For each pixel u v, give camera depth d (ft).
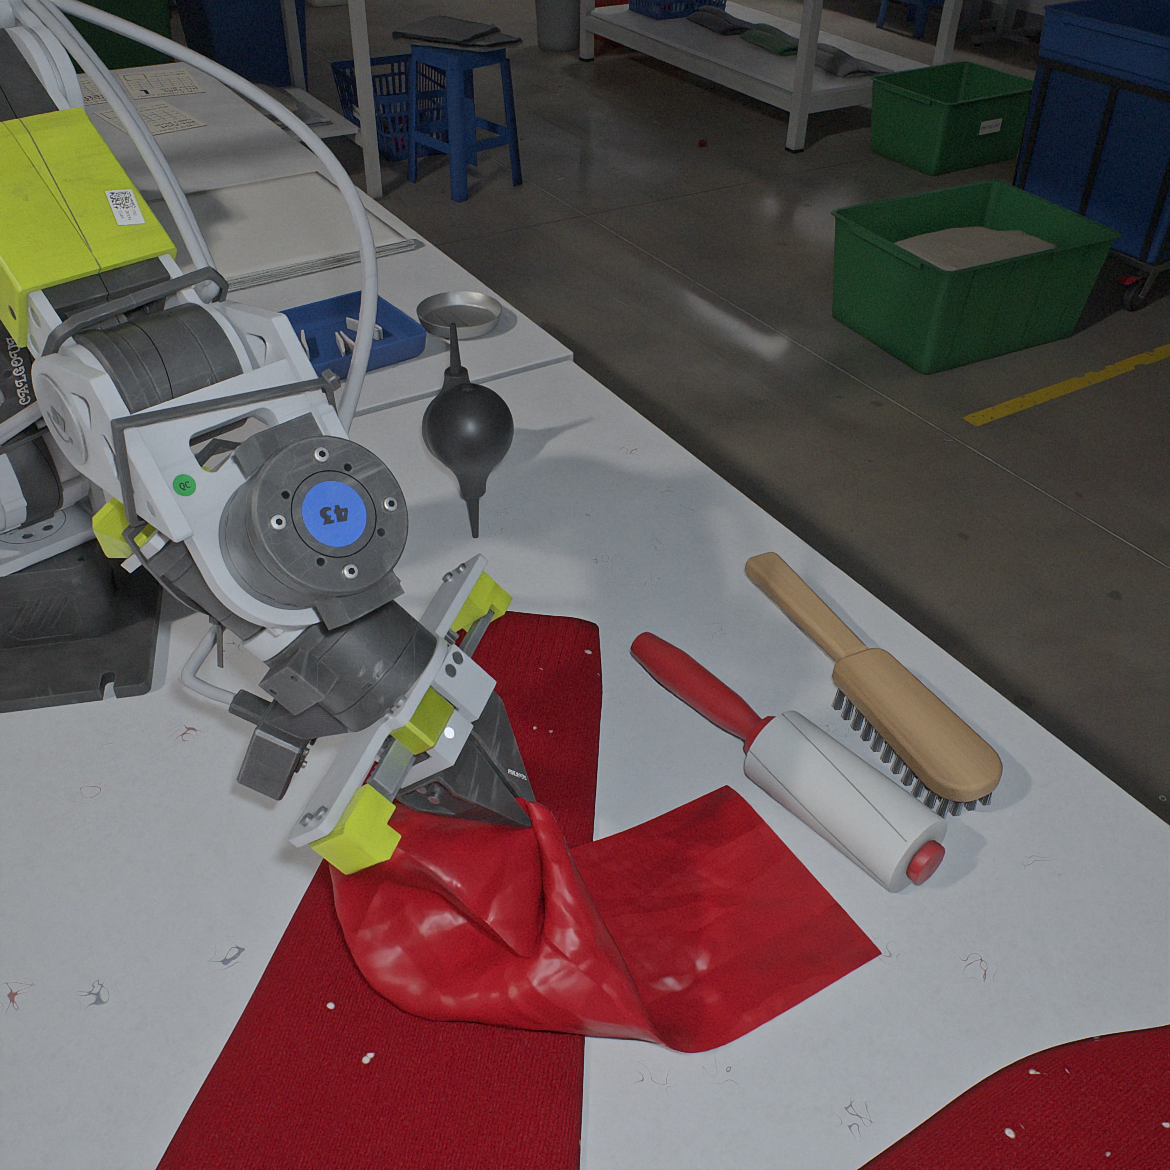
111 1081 1.679
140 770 2.157
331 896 1.909
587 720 2.253
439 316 3.719
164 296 1.567
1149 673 6.859
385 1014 1.741
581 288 11.064
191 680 1.747
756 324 10.523
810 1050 1.743
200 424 1.380
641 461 3.061
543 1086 1.659
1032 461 8.740
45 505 2.198
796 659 2.448
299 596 1.325
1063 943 1.904
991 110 13.697
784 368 9.850
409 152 13.111
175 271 1.536
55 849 2.008
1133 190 10.450
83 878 1.961
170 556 1.441
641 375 9.689
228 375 1.485
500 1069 1.680
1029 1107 1.653
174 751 2.197
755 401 9.380
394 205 12.702
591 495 2.927
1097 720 6.532
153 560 1.454
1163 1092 1.672
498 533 2.786
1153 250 10.502
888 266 9.697
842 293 10.392
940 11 21.219
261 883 1.961
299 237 4.118
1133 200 10.485
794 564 2.715
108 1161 1.589
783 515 8.088
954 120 13.448
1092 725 6.499
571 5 17.810
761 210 12.844
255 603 1.381
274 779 1.715
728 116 15.659
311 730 1.668
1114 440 9.018
